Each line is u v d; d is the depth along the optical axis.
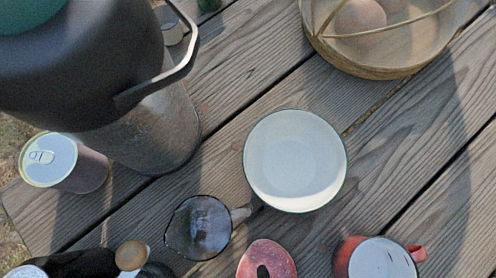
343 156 0.420
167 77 0.224
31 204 0.443
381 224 0.443
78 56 0.175
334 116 0.495
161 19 0.884
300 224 0.441
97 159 0.429
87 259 0.346
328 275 0.420
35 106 0.185
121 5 0.189
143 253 0.238
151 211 0.443
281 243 0.433
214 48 0.532
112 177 0.458
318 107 0.500
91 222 0.437
